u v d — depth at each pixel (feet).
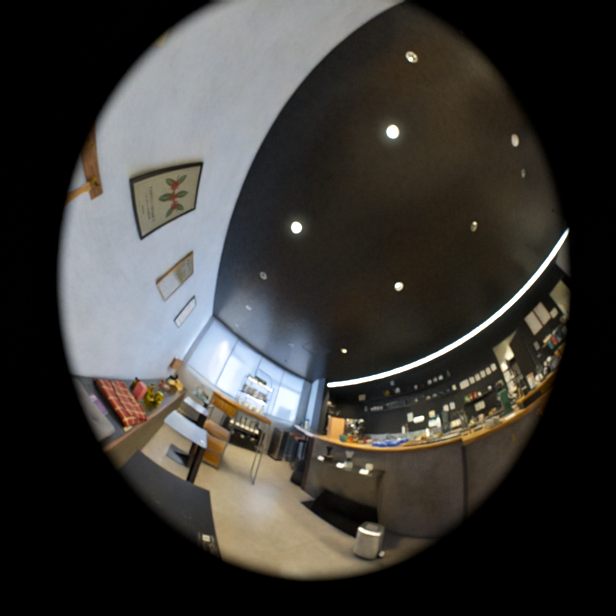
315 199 3.531
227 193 3.209
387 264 4.093
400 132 1.973
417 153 2.107
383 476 1.922
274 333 8.404
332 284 5.074
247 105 1.447
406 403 7.344
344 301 5.421
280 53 0.764
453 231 2.755
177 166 1.154
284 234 4.354
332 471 2.729
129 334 1.202
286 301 6.227
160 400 1.791
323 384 11.365
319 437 4.979
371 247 3.930
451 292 3.867
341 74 1.444
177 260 2.589
